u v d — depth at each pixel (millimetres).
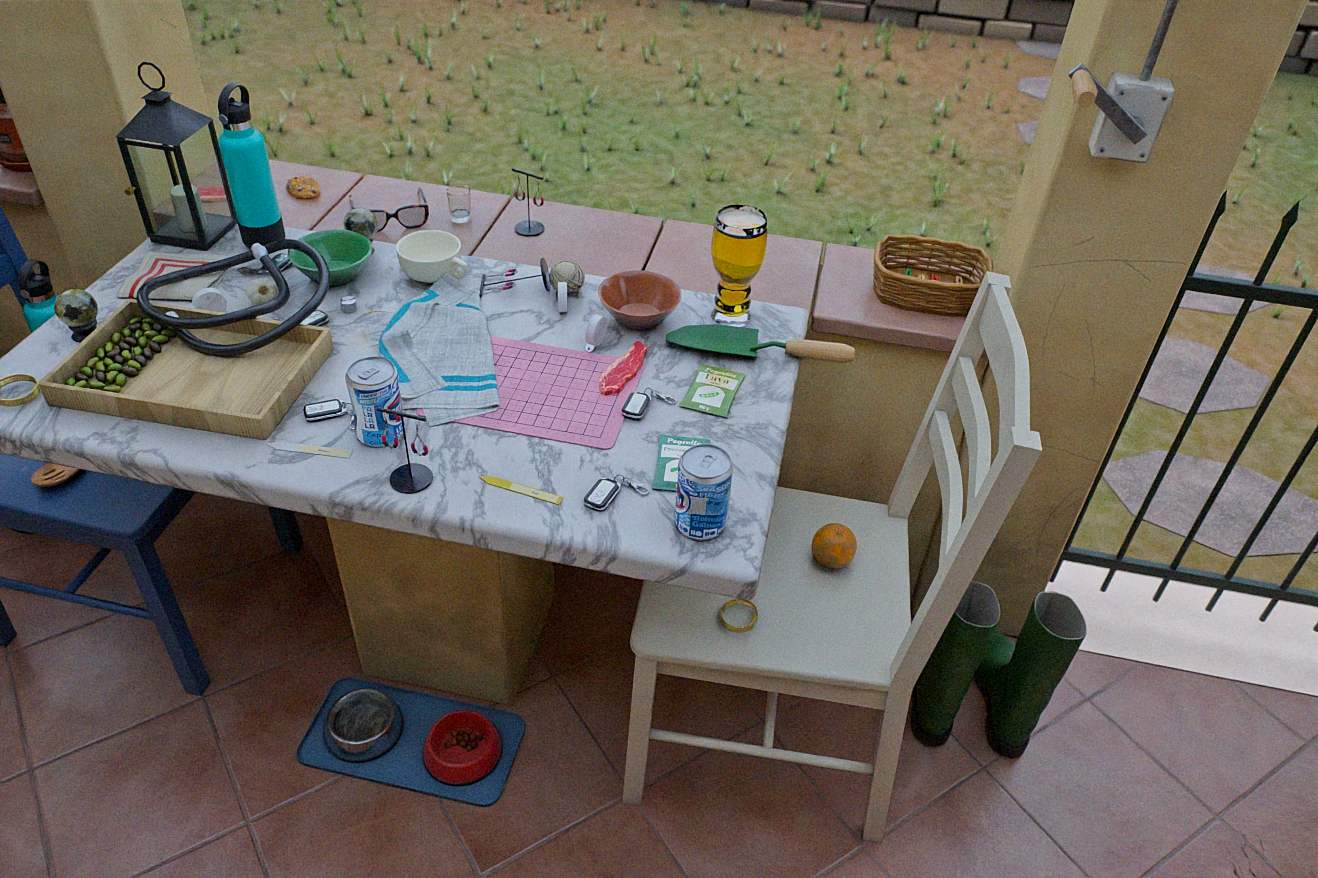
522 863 1768
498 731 1951
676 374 1598
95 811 1802
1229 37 1375
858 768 1708
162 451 1407
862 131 4197
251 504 2396
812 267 1905
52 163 1939
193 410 1420
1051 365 1754
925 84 4625
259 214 1769
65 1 1715
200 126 1730
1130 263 1607
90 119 1856
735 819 1849
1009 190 3849
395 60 4540
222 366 1545
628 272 1724
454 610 1841
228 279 1743
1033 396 1801
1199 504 2554
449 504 1355
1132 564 2147
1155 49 1375
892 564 1727
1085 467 1874
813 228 3551
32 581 2189
